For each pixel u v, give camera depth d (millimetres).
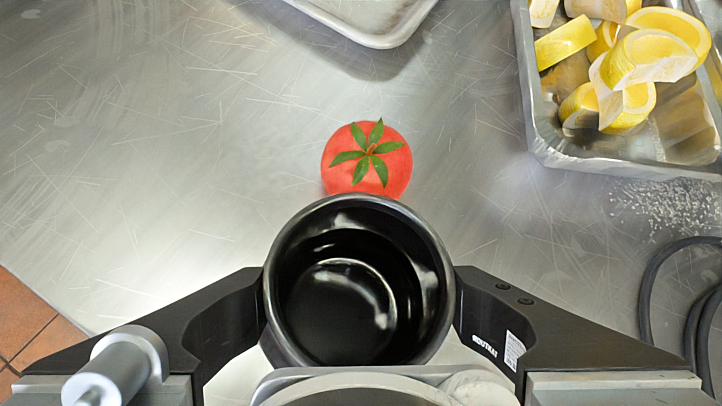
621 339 113
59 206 246
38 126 264
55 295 226
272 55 314
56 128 265
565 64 356
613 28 349
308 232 187
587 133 328
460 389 74
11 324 938
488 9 371
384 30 339
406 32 314
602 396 93
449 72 334
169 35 308
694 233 306
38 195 246
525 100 323
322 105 303
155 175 262
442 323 160
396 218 182
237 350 152
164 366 96
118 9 310
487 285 153
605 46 341
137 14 311
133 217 250
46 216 242
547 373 99
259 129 287
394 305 242
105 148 265
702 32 306
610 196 308
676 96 331
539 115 279
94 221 245
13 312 948
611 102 297
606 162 264
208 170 269
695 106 316
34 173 251
